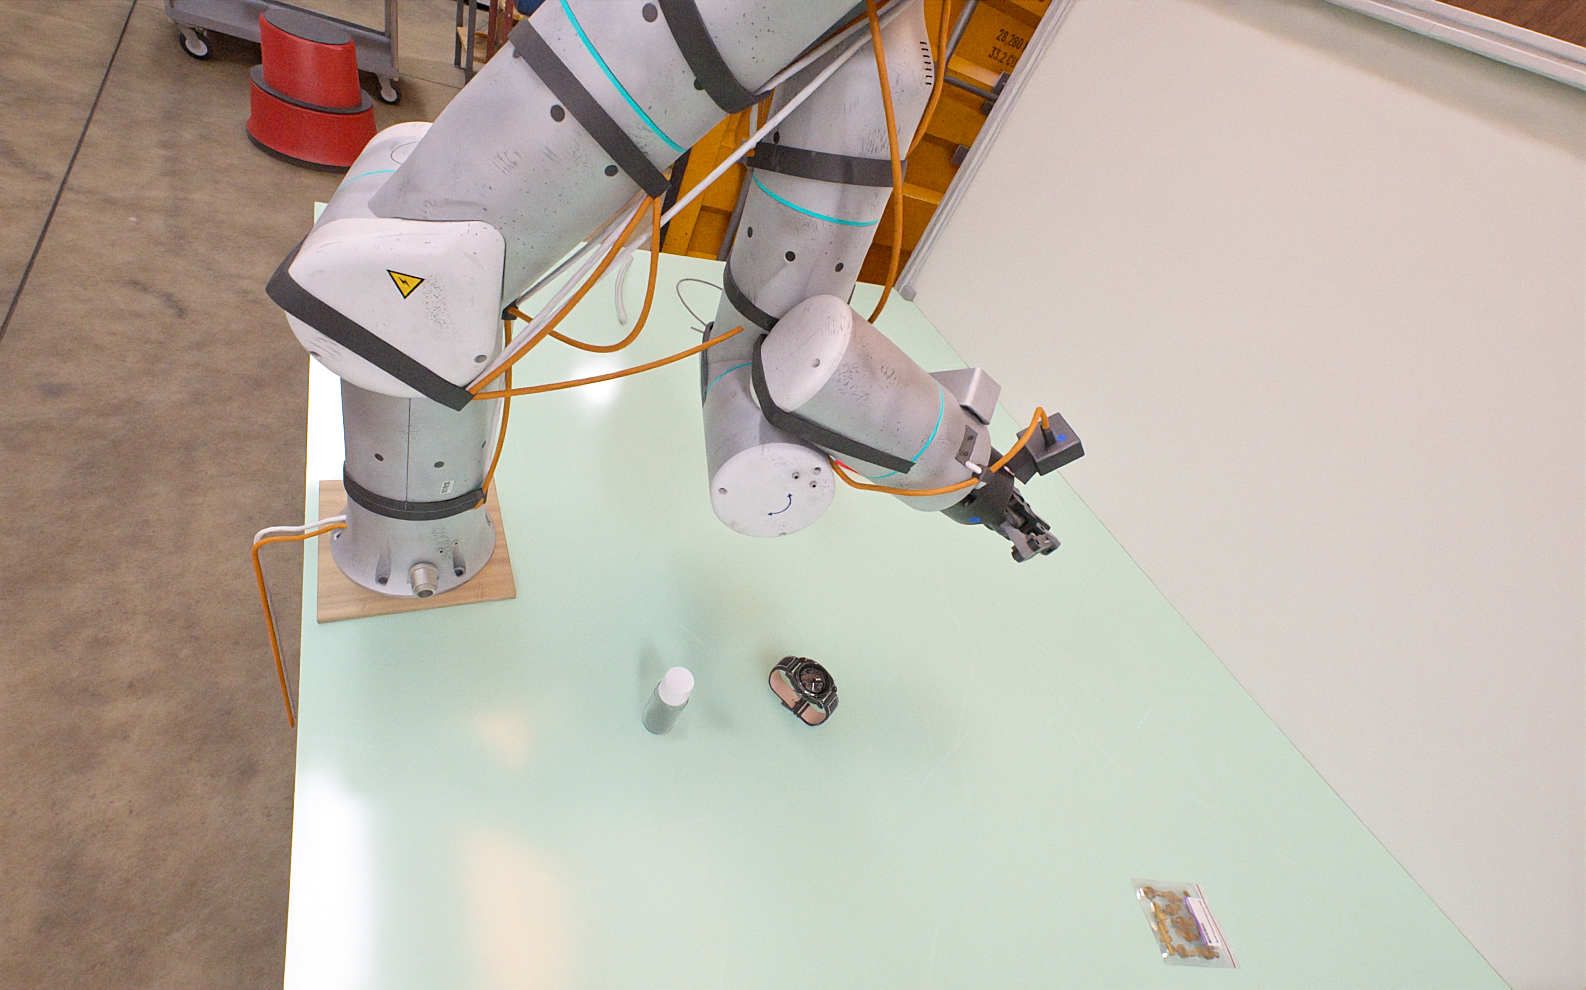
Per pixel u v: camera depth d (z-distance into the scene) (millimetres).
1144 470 1240
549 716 650
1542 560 834
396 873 521
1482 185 867
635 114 356
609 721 670
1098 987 668
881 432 481
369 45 3062
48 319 1618
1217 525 1136
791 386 452
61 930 951
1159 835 830
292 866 502
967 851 717
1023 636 995
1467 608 888
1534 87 830
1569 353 811
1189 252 1160
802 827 668
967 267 1585
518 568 753
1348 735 997
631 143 365
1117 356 1277
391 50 2903
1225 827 880
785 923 601
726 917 586
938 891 674
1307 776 1015
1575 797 822
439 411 540
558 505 838
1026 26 2041
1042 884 723
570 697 672
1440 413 902
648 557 834
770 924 595
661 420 1029
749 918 592
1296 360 1034
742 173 2036
